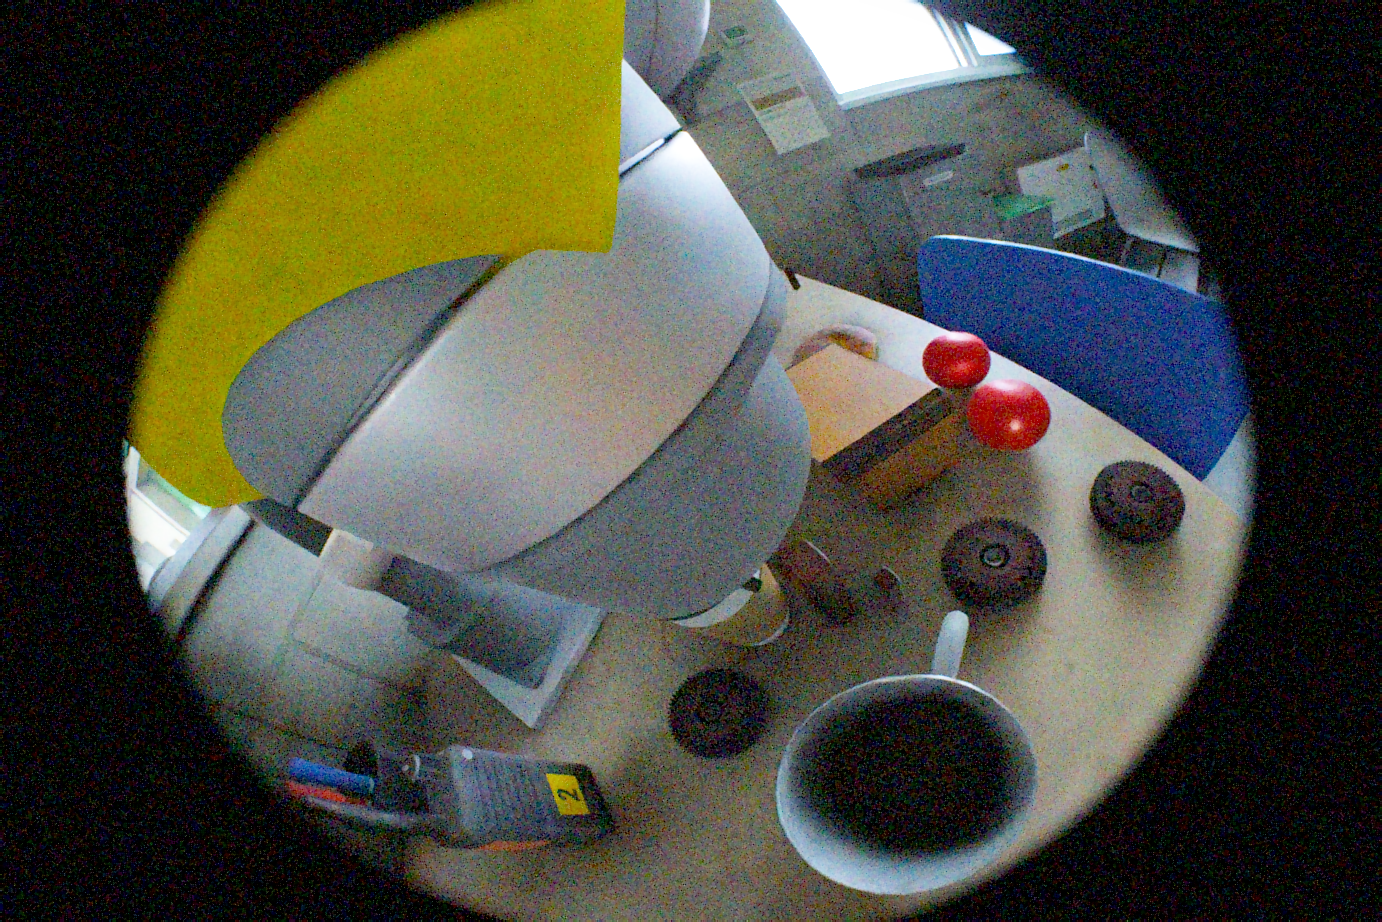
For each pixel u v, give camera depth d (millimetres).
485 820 113
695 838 146
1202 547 108
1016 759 80
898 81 856
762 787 158
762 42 715
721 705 193
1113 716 94
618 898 123
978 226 937
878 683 113
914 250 1023
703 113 880
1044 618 149
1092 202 1017
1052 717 113
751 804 152
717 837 142
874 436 207
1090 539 158
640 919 109
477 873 153
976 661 155
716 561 65
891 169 843
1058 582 156
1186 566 110
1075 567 155
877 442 206
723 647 237
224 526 220
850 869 72
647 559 56
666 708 221
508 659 270
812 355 296
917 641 180
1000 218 924
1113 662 111
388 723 289
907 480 225
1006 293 345
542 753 227
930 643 176
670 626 269
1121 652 111
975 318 416
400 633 380
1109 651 116
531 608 278
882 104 874
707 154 976
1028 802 58
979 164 794
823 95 855
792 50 737
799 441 76
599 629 298
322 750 207
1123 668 106
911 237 987
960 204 886
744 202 1098
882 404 220
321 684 254
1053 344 317
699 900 113
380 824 83
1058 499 185
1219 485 474
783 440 70
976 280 378
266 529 288
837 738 145
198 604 181
